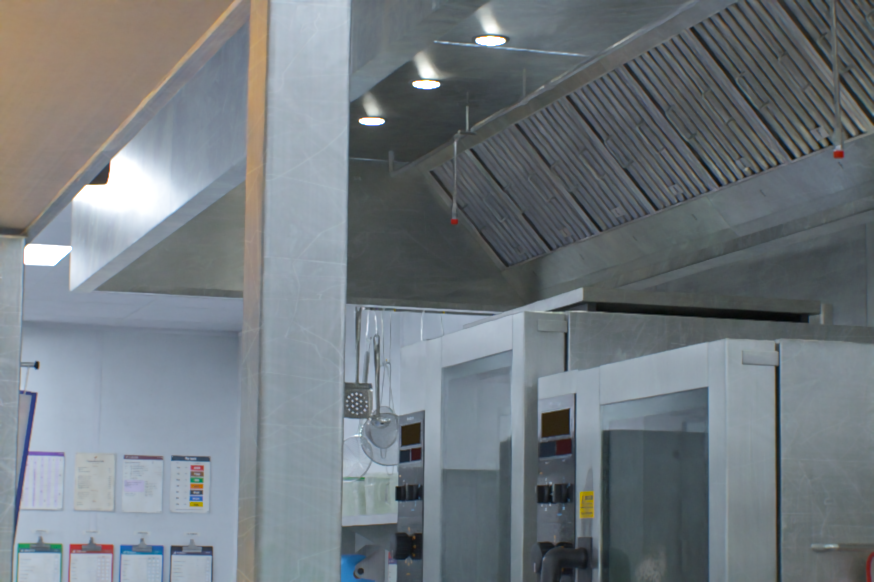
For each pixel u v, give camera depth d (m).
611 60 5.502
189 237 6.768
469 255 7.053
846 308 5.221
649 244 6.060
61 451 11.120
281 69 0.729
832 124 4.911
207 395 11.393
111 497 11.166
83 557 11.078
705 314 4.729
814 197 5.177
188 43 0.987
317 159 0.729
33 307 10.518
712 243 5.756
